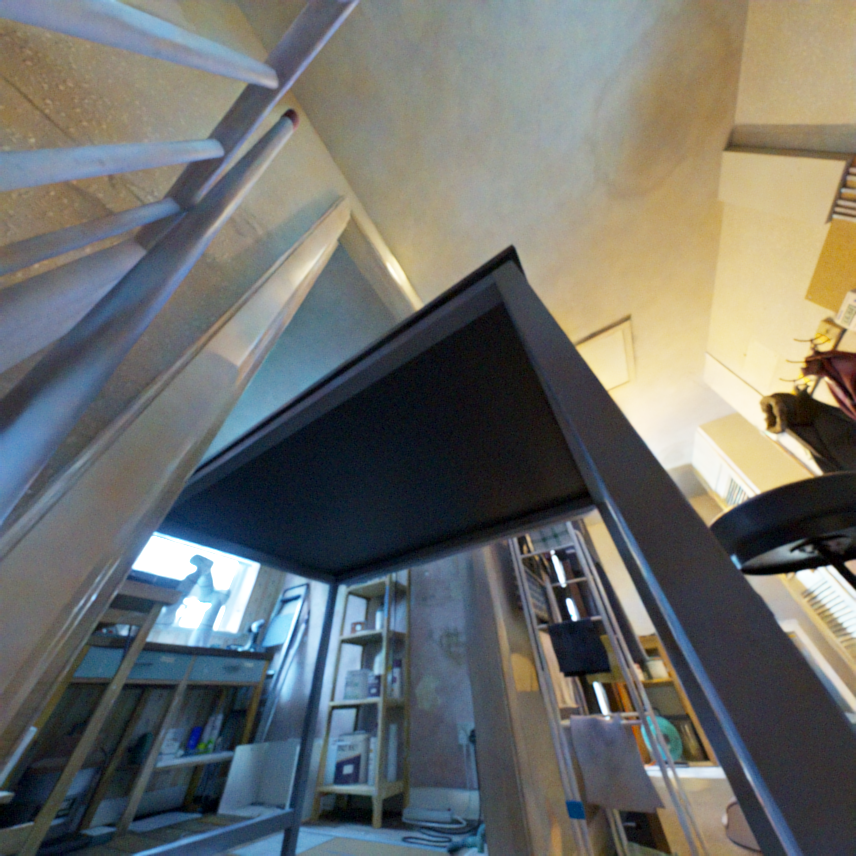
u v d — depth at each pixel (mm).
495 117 1317
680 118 1347
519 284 344
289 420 549
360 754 1668
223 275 513
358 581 1254
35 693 265
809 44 1019
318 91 1237
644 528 144
